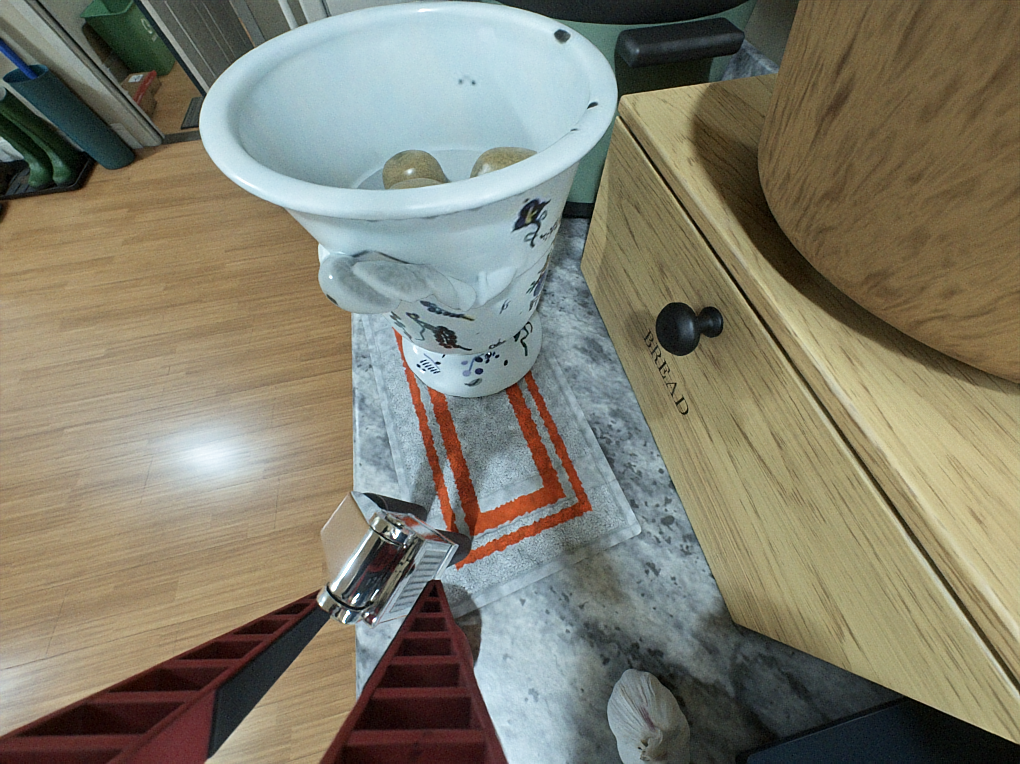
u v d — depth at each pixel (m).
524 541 0.282
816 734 0.211
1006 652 0.109
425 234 0.141
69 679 0.951
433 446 0.320
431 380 0.338
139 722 0.070
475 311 0.212
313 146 0.207
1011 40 0.073
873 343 0.153
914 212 0.104
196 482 1.191
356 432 0.332
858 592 0.153
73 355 1.439
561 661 0.249
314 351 1.431
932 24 0.083
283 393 1.344
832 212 0.128
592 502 0.296
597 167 0.381
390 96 0.230
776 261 0.176
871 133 0.105
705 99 0.250
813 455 0.160
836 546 0.159
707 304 0.210
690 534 0.286
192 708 0.069
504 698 0.240
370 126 0.234
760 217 0.191
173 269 1.657
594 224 0.350
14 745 0.061
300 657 0.965
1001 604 0.109
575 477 0.305
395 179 0.238
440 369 0.335
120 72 2.478
